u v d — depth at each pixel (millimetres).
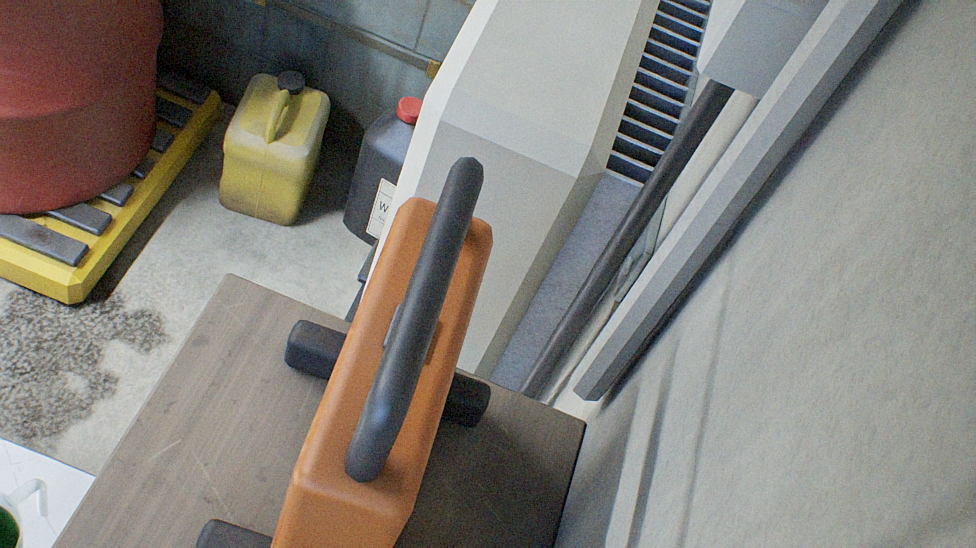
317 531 369
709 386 366
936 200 247
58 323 2055
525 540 508
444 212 369
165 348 2087
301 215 2390
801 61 348
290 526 374
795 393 283
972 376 198
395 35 2221
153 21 1966
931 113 273
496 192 607
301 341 510
